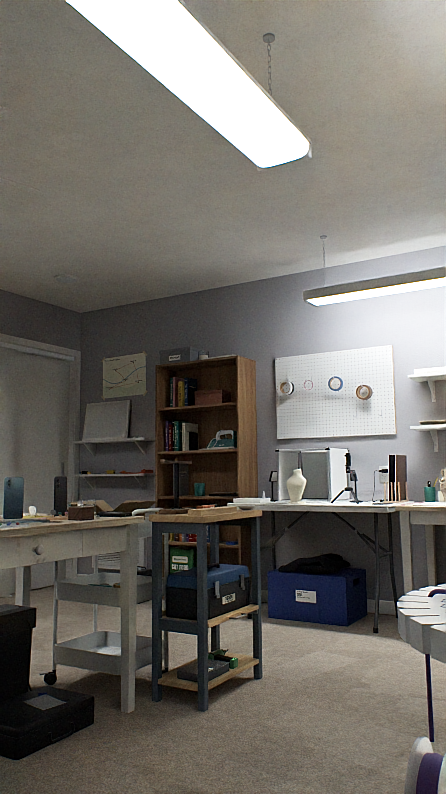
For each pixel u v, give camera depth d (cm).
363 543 444.0
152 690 269.4
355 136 294.4
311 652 339.9
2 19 216.6
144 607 462.4
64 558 234.1
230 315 518.6
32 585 535.9
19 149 302.3
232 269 481.9
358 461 451.9
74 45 230.1
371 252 448.7
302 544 466.7
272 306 499.8
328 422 463.8
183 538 492.5
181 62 172.6
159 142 297.5
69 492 577.8
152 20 156.6
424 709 255.8
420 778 25.6
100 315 590.3
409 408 437.6
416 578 423.6
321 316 477.9
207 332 528.2
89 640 313.5
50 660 331.0
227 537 495.6
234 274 493.9
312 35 226.4
